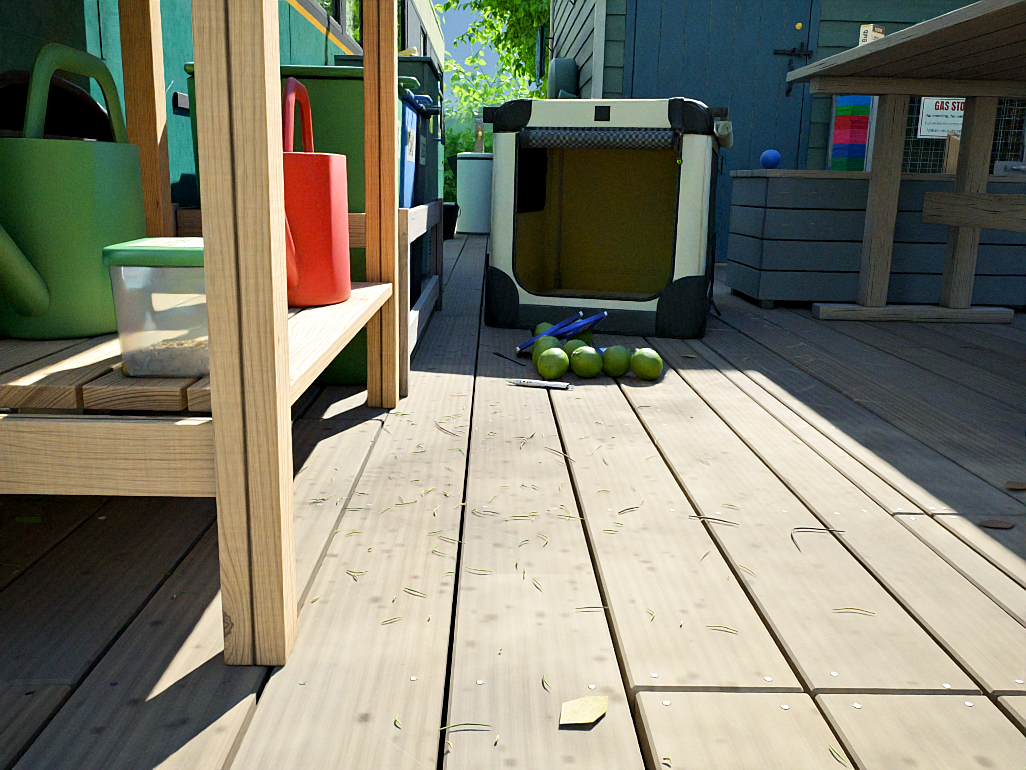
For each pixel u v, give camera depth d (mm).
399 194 1986
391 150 1460
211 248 651
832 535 1051
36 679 702
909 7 4311
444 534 1006
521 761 616
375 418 1490
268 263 655
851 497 1160
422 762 611
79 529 999
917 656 766
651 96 4378
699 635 793
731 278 3274
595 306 2373
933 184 2870
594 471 1240
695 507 1124
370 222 1485
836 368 1996
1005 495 1180
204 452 699
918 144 4450
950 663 756
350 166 1610
